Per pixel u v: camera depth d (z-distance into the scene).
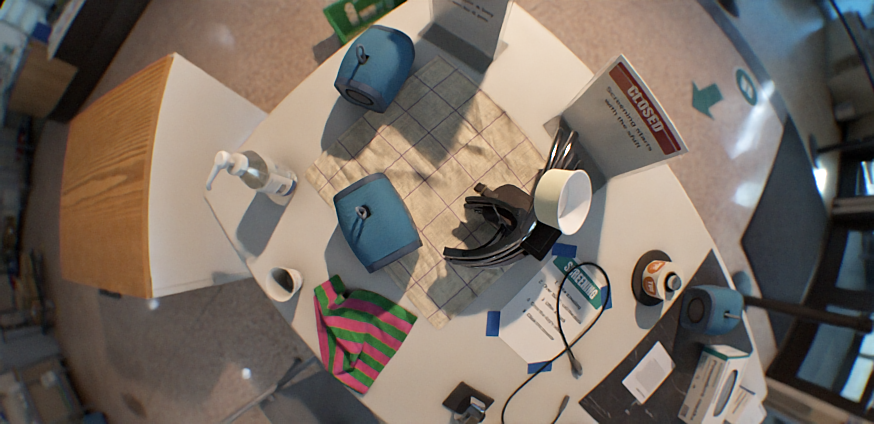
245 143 0.500
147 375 1.214
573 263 0.494
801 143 1.241
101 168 0.456
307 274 0.494
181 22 1.271
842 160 1.244
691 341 0.488
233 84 1.254
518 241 0.392
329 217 0.496
